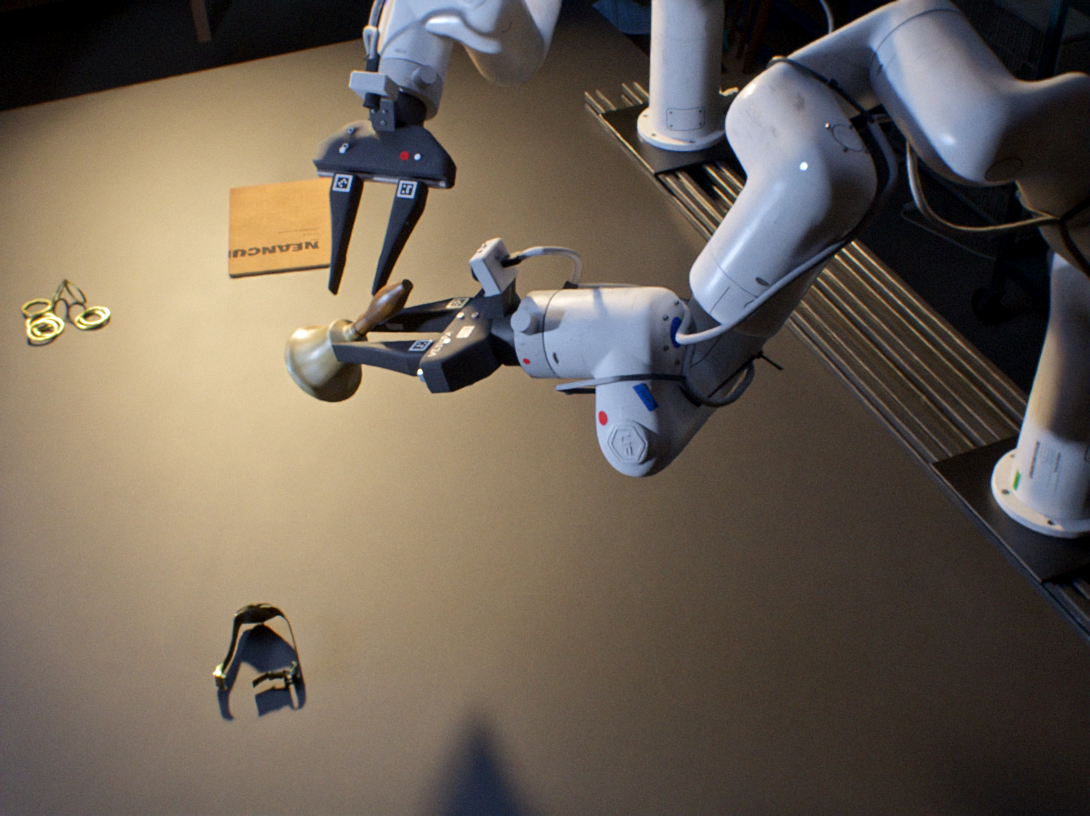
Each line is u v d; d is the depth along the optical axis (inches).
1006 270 114.58
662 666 51.00
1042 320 121.10
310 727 49.26
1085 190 42.16
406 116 53.77
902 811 46.22
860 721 48.99
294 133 81.03
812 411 61.56
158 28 168.04
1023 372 115.81
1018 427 59.75
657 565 54.78
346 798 47.03
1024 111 38.10
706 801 46.66
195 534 56.57
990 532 54.02
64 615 53.43
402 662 51.38
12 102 154.69
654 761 47.90
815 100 40.92
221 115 82.82
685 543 55.65
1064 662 50.77
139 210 75.09
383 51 54.15
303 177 77.32
